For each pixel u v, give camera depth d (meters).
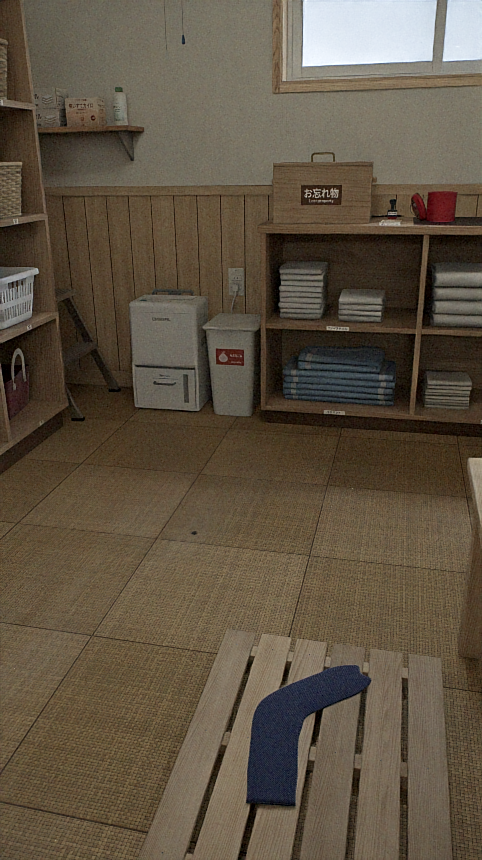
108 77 2.868
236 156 2.866
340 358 2.771
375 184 2.777
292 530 2.046
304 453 2.575
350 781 1.177
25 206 2.556
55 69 2.905
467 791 1.198
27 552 1.952
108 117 2.927
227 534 2.029
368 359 2.751
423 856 1.049
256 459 2.531
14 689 1.447
